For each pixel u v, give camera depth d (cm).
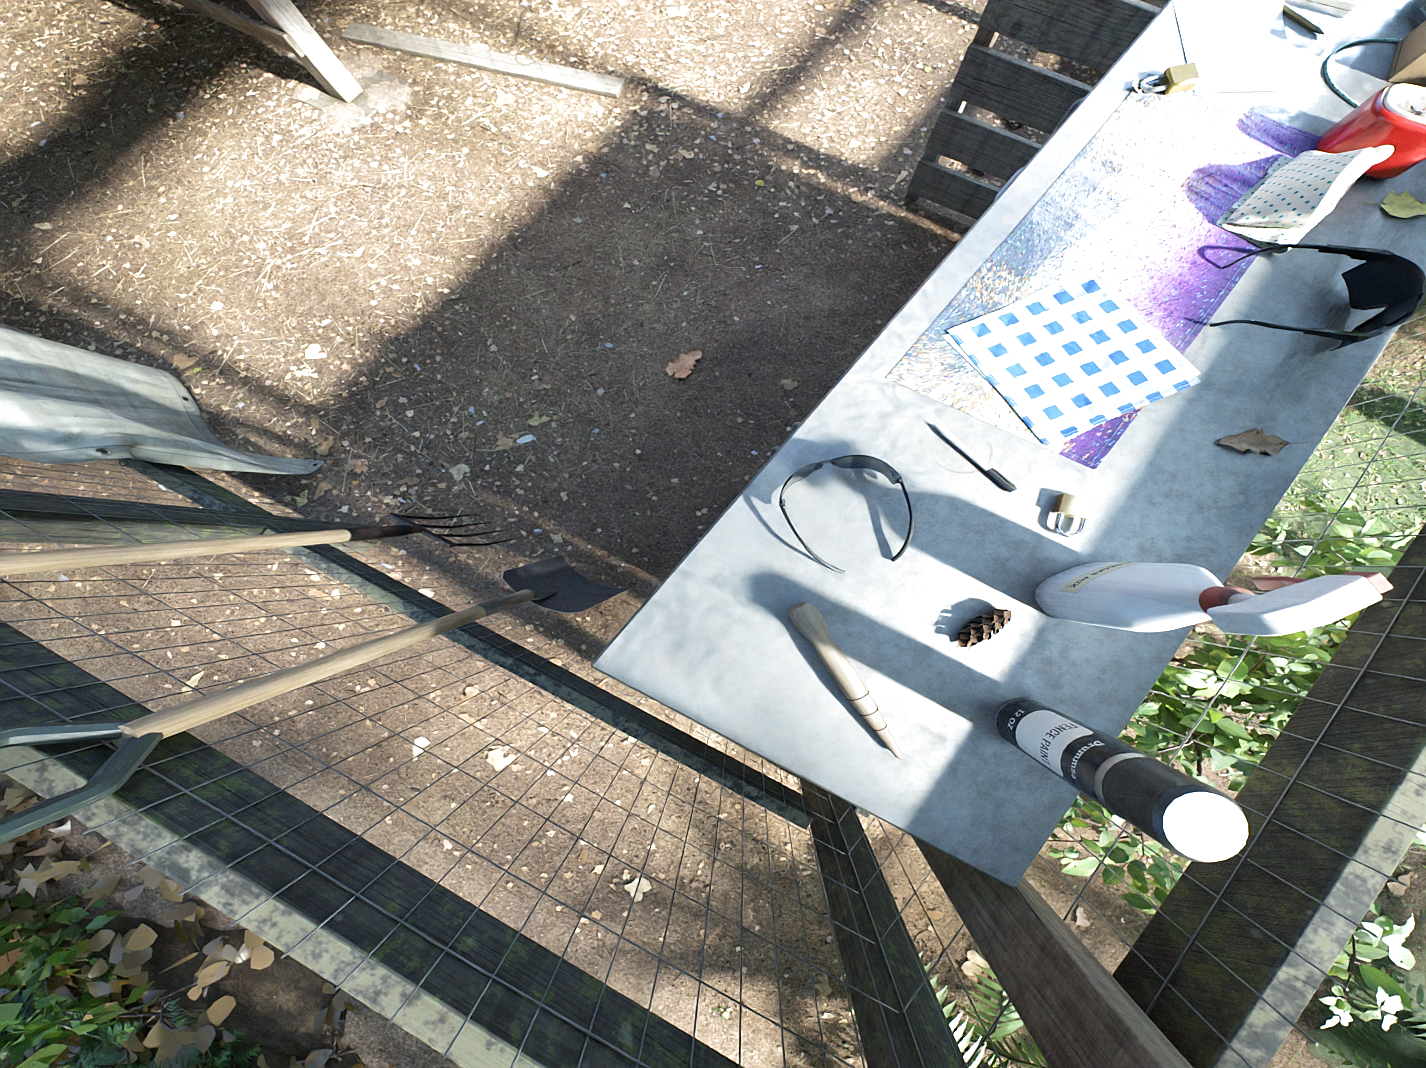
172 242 157.6
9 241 157.7
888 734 48.4
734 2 172.1
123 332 152.2
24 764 37.8
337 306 153.2
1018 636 51.5
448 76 167.7
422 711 132.3
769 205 158.1
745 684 50.9
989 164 134.1
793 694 50.7
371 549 140.0
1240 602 33.2
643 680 51.1
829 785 49.2
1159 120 62.2
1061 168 61.2
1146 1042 33.3
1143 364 56.3
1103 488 54.2
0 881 132.0
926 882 124.3
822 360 148.8
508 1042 35.5
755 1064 117.8
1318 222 59.6
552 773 129.1
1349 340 52.6
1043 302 57.8
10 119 166.2
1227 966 36.8
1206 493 54.0
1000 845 48.2
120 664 135.1
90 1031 124.4
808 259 154.7
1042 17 100.4
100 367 118.5
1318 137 61.5
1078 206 60.2
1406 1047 117.1
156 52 170.5
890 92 165.1
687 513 141.0
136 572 139.4
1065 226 59.7
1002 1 101.0
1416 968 120.1
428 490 142.5
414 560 139.0
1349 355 56.6
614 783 128.8
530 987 39.9
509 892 124.6
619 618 136.1
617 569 138.4
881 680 50.9
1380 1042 117.4
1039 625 51.7
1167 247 59.0
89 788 36.8
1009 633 51.6
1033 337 57.0
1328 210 58.4
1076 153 61.5
